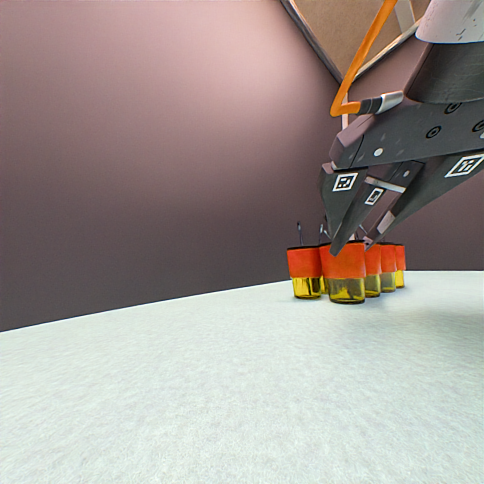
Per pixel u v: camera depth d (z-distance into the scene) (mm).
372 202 255
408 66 1070
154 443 90
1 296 333
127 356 176
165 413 105
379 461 79
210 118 607
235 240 625
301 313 271
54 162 380
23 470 91
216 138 614
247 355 156
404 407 103
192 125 564
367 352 155
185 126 550
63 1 427
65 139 393
